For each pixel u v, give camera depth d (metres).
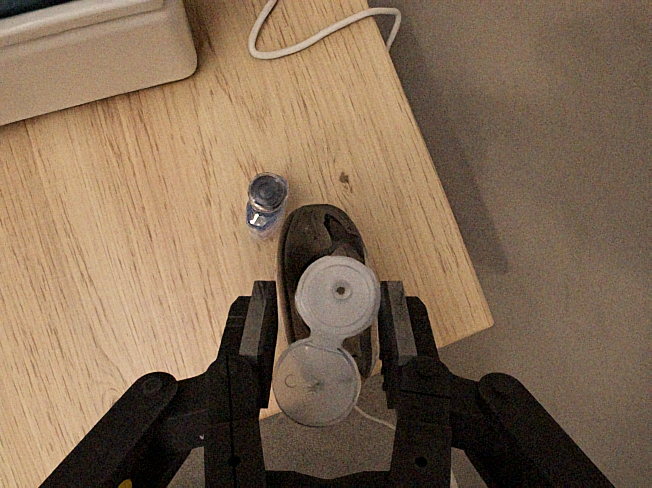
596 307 0.300
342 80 0.341
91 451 0.105
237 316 0.152
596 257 0.284
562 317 0.341
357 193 0.332
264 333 0.140
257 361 0.134
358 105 0.340
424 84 0.427
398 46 0.450
